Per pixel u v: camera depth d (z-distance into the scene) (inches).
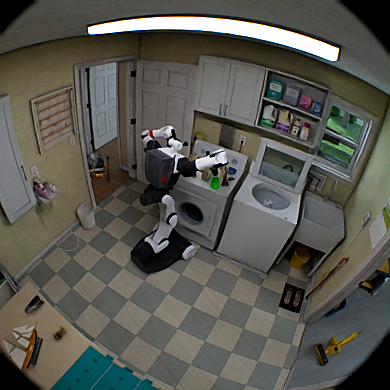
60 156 87.85
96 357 37.11
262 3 12.78
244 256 101.18
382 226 48.61
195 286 93.88
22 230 78.46
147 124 120.89
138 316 79.59
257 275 100.04
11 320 37.23
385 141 58.59
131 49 96.28
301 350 67.19
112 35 80.56
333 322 76.03
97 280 89.99
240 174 101.03
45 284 82.03
